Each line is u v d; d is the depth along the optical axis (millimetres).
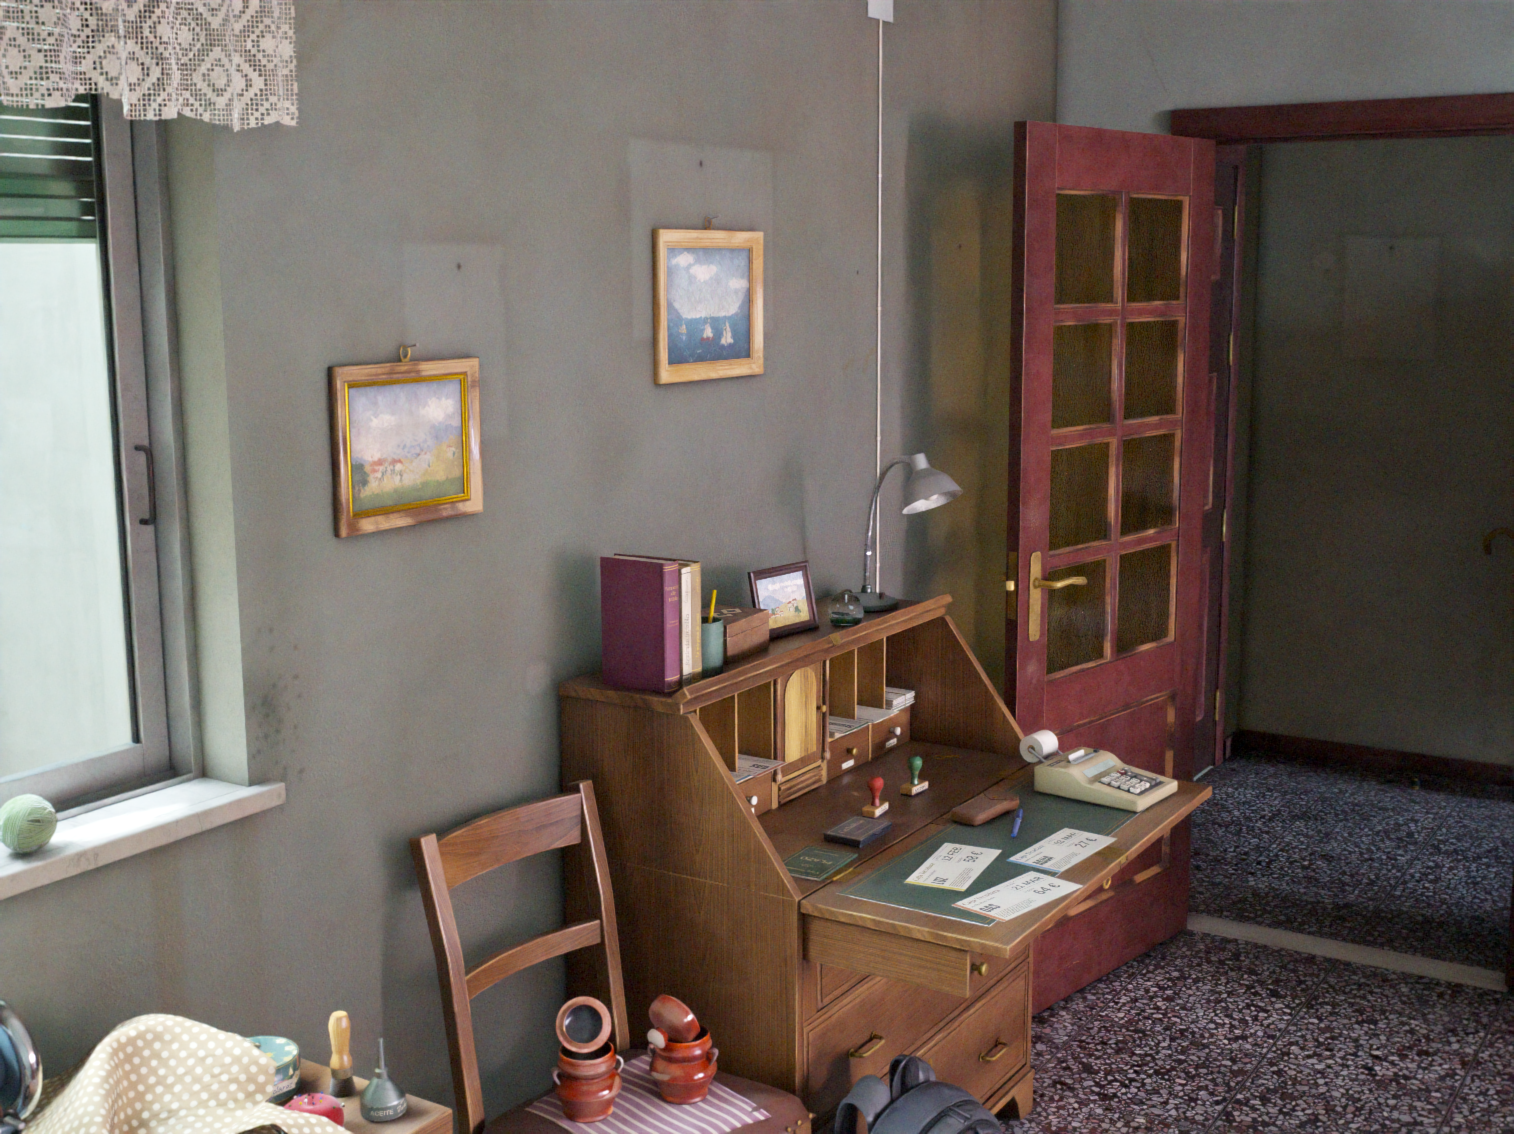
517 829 2766
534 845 2796
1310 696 6163
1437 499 5835
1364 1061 3821
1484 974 4280
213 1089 1954
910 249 3855
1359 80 4060
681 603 2831
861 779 3346
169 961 2273
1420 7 3966
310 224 2372
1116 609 4139
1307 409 6025
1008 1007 3470
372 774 2564
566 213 2834
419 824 2659
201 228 2256
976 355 4187
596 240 2907
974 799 3147
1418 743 5983
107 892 2180
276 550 2370
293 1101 1930
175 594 2360
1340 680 6097
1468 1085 3703
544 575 2865
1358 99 4068
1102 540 4074
